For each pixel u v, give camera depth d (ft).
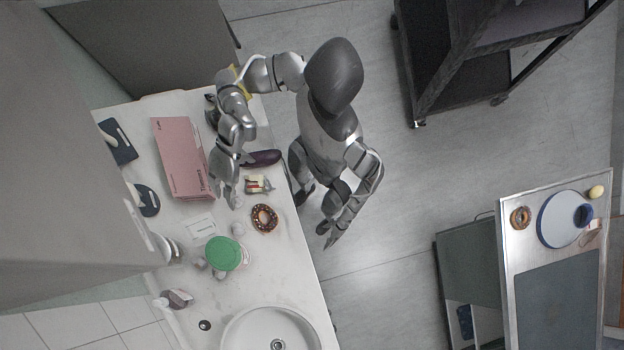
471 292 5.473
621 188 6.818
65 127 1.164
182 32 3.448
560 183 3.910
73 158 1.153
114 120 2.713
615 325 7.564
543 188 3.884
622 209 6.950
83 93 3.069
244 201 3.166
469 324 6.848
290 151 3.679
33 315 1.772
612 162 6.829
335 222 3.832
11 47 1.019
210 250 2.747
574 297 4.558
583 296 4.587
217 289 3.394
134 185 2.891
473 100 5.297
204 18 3.354
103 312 2.341
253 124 2.244
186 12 3.227
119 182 1.424
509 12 3.703
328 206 4.065
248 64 2.248
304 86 2.355
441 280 6.804
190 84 4.293
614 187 6.954
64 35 3.062
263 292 3.509
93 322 2.209
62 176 1.064
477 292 5.267
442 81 4.253
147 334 2.811
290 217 3.308
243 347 3.578
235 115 2.198
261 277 3.450
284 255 3.424
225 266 2.840
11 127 0.916
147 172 2.915
